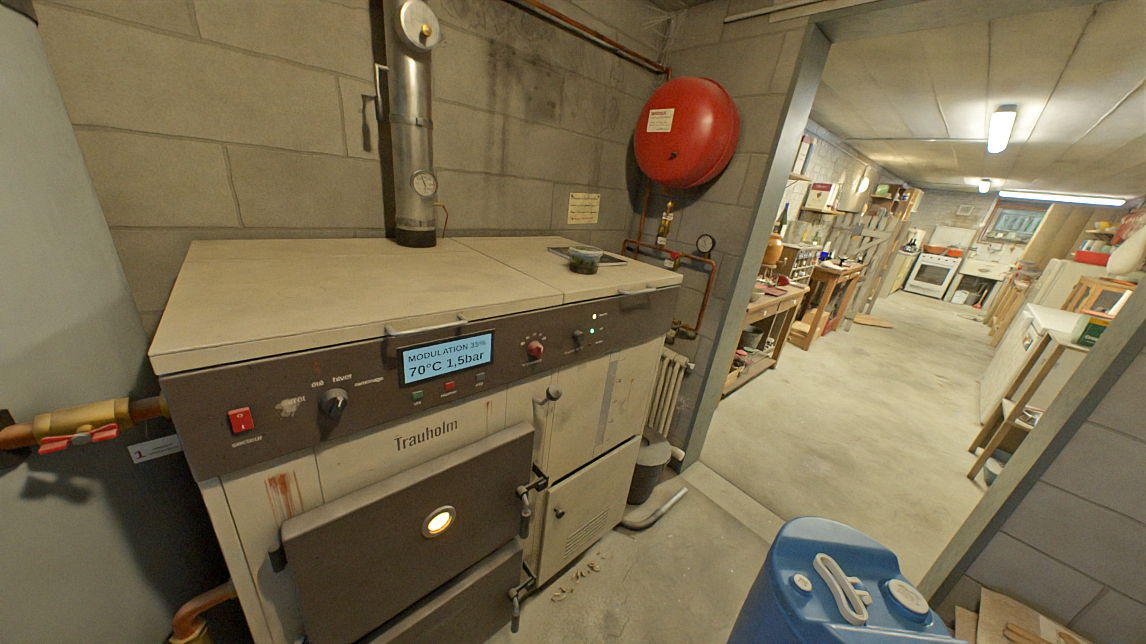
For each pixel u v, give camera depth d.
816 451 2.239
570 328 0.855
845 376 3.327
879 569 0.859
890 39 1.526
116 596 0.542
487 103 1.189
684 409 1.821
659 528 1.594
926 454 2.349
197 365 0.430
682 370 1.731
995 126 2.234
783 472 2.026
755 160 1.387
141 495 0.572
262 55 0.822
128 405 0.461
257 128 0.858
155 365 0.406
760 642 0.840
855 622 0.729
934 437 2.549
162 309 0.859
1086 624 0.955
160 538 0.608
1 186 0.396
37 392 0.435
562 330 0.839
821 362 3.566
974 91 1.977
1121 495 0.883
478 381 0.726
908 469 2.184
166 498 0.622
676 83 1.290
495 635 1.156
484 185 1.282
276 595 0.613
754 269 1.591
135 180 0.765
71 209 0.476
